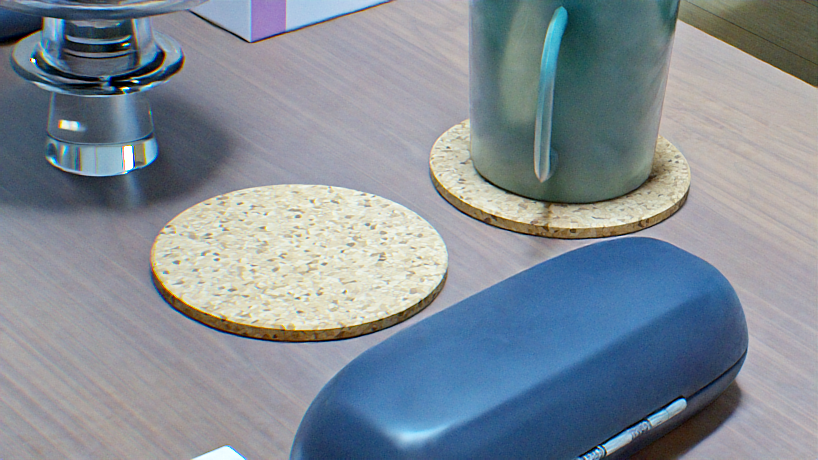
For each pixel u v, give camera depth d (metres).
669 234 0.803
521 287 0.665
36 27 0.894
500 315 0.647
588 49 0.769
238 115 0.852
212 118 0.847
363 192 0.794
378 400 0.605
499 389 0.615
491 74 0.787
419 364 0.620
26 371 0.682
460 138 0.841
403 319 0.729
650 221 0.804
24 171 0.794
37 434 0.653
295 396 0.684
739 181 0.847
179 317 0.718
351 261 0.750
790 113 0.907
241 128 0.842
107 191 0.788
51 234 0.757
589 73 0.774
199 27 0.920
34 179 0.790
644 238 0.704
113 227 0.765
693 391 0.671
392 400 0.605
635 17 0.770
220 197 0.780
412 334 0.636
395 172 0.824
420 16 0.955
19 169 0.795
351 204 0.786
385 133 0.851
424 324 0.642
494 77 0.786
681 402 0.665
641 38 0.777
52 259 0.742
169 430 0.662
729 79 0.930
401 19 0.950
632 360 0.649
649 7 0.772
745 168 0.857
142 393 0.677
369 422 0.598
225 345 0.706
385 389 0.609
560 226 0.789
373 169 0.824
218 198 0.779
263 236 0.759
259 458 0.654
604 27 0.766
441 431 0.598
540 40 0.768
